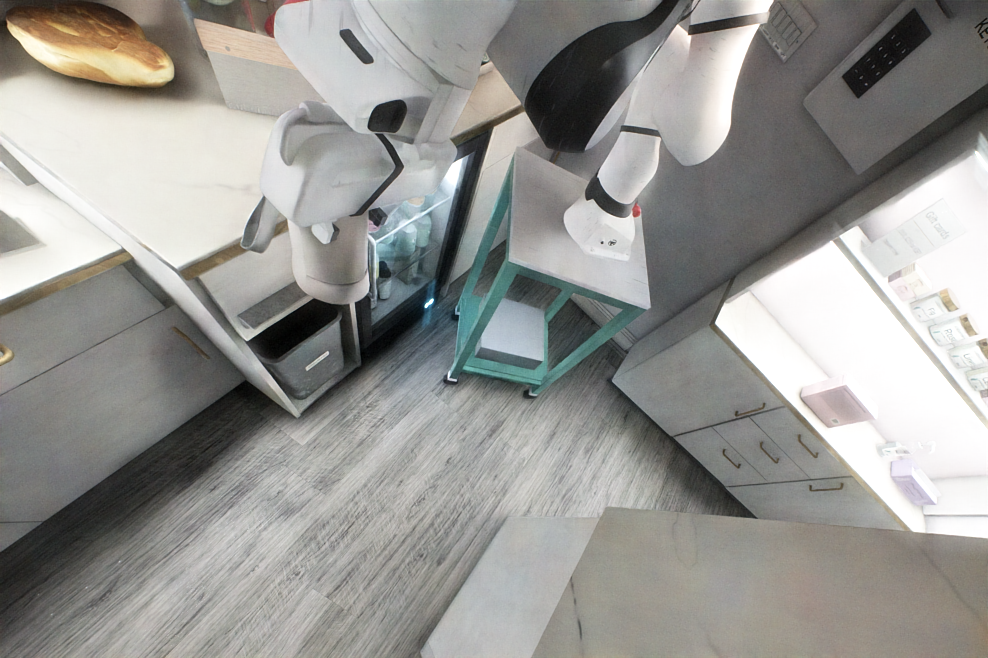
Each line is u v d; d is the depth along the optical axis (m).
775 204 1.222
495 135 0.971
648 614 0.547
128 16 0.510
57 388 0.665
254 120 0.587
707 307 1.463
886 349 1.355
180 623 0.986
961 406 1.360
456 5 0.202
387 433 1.375
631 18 0.251
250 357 0.783
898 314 1.088
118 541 0.978
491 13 0.212
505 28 0.252
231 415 1.173
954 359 1.150
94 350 0.671
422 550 1.311
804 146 1.080
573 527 0.943
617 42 0.244
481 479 1.490
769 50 0.979
